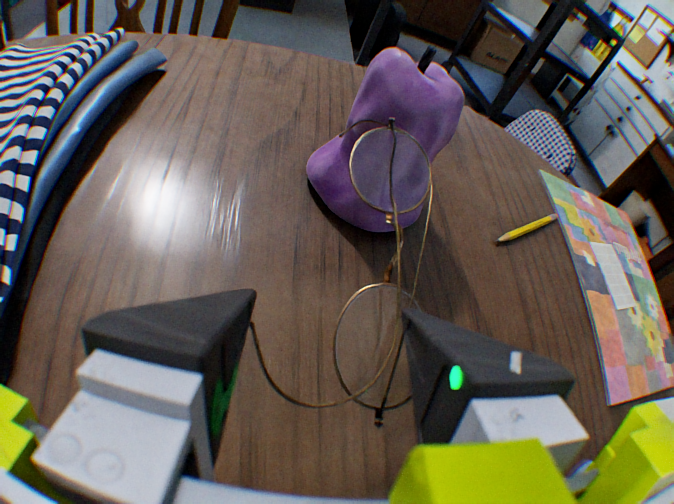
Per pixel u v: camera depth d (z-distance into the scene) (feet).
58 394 0.456
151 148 0.800
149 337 0.189
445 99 0.622
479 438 0.176
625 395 0.826
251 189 0.823
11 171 0.505
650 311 1.126
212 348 0.206
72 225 0.628
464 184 1.092
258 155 0.889
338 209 0.811
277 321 0.674
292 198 0.845
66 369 0.486
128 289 0.608
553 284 0.985
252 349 0.629
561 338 0.877
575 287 1.019
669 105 5.212
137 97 0.883
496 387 0.197
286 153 0.922
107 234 0.648
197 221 0.734
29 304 0.511
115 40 0.874
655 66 5.952
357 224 0.813
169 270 0.657
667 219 5.984
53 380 0.465
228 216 0.765
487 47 8.458
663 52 5.513
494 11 5.430
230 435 0.534
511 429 0.172
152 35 1.091
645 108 5.673
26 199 0.541
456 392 0.220
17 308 0.486
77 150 0.675
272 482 0.509
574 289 1.011
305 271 0.751
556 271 1.024
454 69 8.029
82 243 0.618
